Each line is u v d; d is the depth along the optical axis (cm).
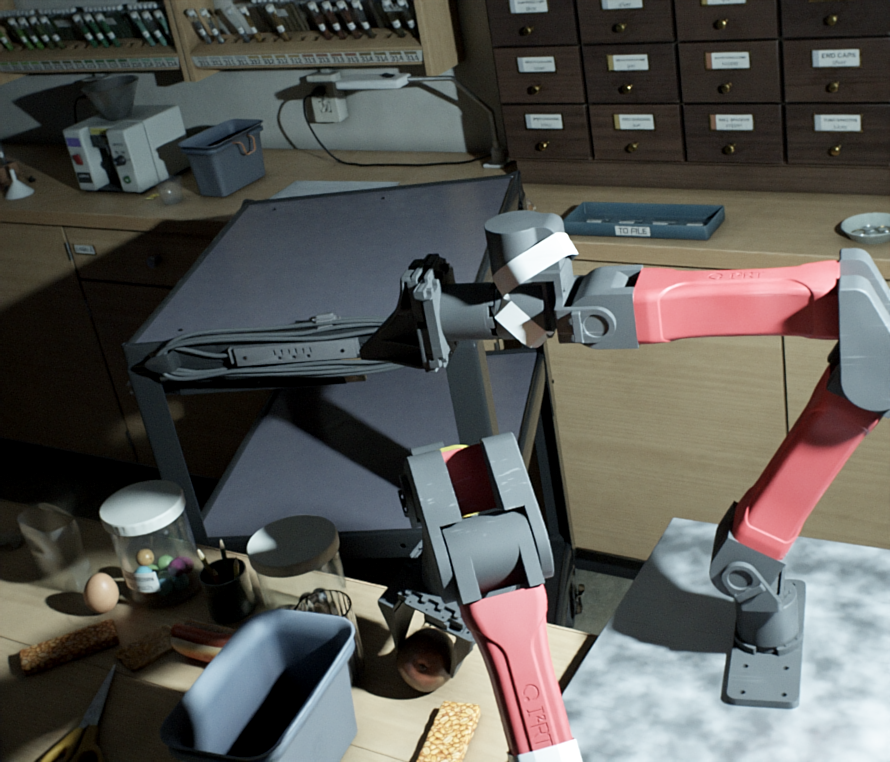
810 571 147.0
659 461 274.1
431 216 238.0
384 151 332.0
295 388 271.1
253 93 346.2
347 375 200.4
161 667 156.8
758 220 250.8
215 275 229.2
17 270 354.6
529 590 101.3
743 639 135.5
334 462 240.7
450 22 300.5
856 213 245.9
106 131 327.4
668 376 262.5
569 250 119.6
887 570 144.9
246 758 119.7
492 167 305.6
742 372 253.2
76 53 353.2
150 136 332.2
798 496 125.0
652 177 275.0
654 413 268.7
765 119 253.1
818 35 240.1
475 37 303.8
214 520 229.4
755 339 248.2
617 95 266.7
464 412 201.0
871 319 111.9
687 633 140.9
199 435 349.0
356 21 308.7
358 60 306.5
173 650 159.4
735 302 116.9
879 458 247.0
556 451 279.9
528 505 103.0
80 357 359.1
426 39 293.1
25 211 338.1
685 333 119.5
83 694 154.7
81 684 156.4
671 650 138.9
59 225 336.4
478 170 305.9
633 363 265.3
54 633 166.8
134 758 143.1
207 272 231.2
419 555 144.1
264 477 240.0
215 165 314.4
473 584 100.8
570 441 283.9
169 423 211.3
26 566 182.3
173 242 317.9
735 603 135.3
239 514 229.8
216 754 120.9
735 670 133.1
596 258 255.7
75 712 151.9
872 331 112.5
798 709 128.1
